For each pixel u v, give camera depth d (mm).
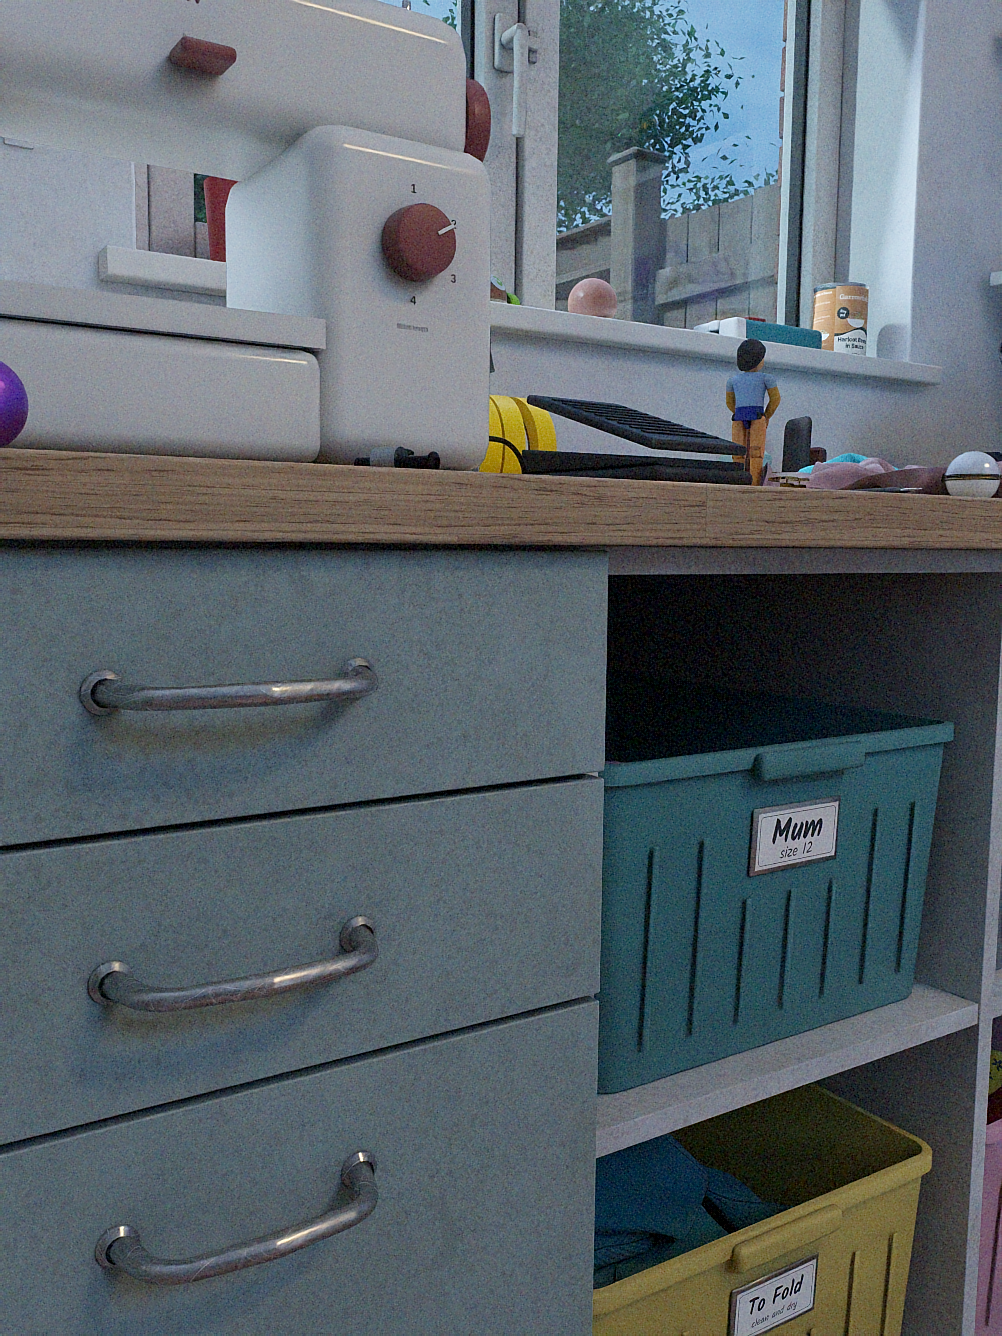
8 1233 524
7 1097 518
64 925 524
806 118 1719
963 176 1678
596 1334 794
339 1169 615
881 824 901
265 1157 590
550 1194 696
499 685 641
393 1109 630
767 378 1031
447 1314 663
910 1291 1031
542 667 656
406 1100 634
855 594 1045
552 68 1445
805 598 1095
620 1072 790
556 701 664
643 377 1392
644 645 1297
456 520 599
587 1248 717
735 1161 1175
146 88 612
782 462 1475
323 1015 601
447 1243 658
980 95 1682
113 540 540
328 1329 620
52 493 490
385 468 575
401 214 646
